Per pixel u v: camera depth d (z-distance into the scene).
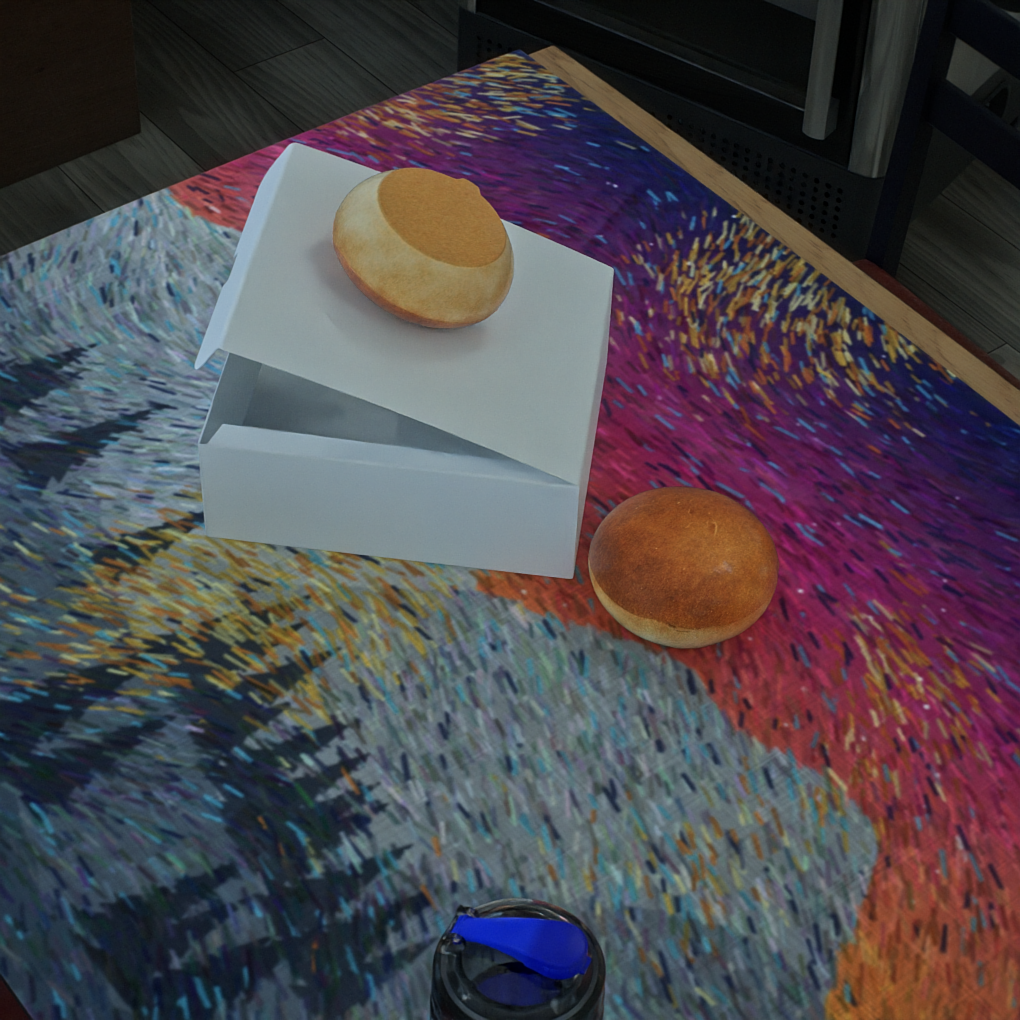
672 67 2.601
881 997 1.129
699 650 1.300
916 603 1.331
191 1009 1.114
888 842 1.202
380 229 1.279
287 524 1.338
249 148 2.924
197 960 1.136
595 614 1.318
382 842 1.195
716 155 2.635
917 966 1.143
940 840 1.203
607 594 1.285
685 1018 1.119
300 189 1.364
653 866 1.188
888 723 1.263
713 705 1.270
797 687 1.281
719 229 1.587
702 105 2.608
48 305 1.509
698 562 1.276
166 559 1.341
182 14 3.160
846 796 1.225
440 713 1.261
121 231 1.569
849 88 2.460
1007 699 1.277
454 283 1.282
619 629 1.310
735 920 1.163
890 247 2.007
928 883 1.182
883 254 2.011
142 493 1.381
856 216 2.557
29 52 2.748
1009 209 2.878
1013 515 1.387
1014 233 2.841
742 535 1.295
